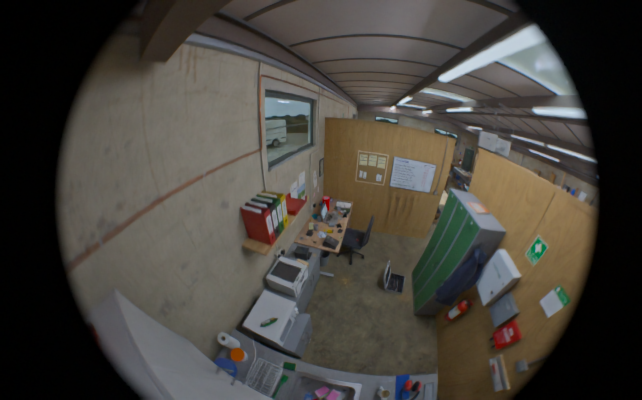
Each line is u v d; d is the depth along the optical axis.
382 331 1.685
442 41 0.705
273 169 1.561
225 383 0.262
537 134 1.534
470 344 0.743
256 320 1.064
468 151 7.223
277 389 0.551
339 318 1.933
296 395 0.601
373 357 1.335
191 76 0.471
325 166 3.358
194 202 0.736
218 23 0.410
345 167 3.250
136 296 0.290
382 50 1.238
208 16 0.166
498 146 1.534
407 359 1.211
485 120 3.638
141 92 0.255
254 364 0.727
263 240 1.253
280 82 1.289
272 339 0.929
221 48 0.526
